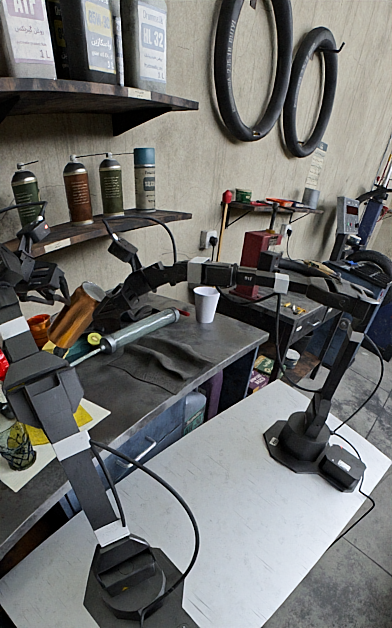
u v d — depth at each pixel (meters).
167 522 0.681
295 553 0.666
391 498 1.703
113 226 0.473
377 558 1.552
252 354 0.915
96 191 0.491
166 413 0.746
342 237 1.254
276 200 0.812
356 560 1.542
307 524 0.693
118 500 0.415
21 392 0.311
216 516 0.690
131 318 0.799
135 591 0.541
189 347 0.714
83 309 0.472
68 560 0.644
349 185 1.082
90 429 0.635
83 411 0.637
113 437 0.627
